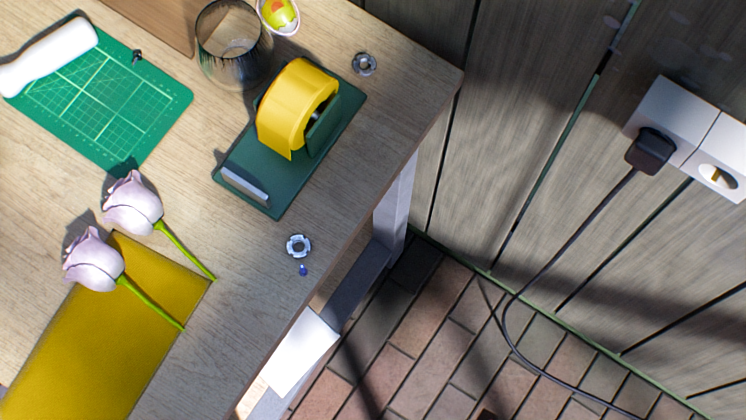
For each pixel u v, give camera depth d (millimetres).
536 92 1230
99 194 1214
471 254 2032
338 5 1275
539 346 2087
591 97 1158
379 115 1242
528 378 2072
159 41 1260
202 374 1167
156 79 1245
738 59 927
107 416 1153
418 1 1208
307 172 1212
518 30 1123
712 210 1229
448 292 2110
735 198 1039
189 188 1218
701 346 1688
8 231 1202
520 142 1392
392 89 1250
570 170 1374
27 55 1211
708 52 946
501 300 2113
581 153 1305
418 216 2023
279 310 1185
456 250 2072
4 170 1219
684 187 1226
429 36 1273
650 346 1857
